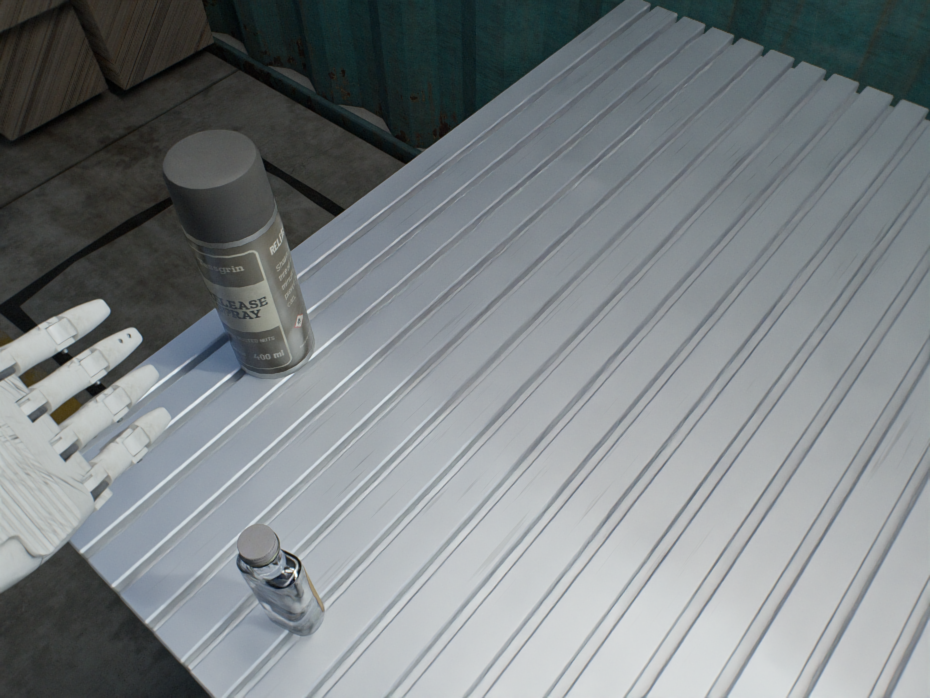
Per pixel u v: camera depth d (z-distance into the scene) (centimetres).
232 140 50.4
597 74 88.0
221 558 54.9
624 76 87.6
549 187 76.7
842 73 113.1
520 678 49.1
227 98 209.9
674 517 55.4
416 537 54.9
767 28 113.7
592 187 76.6
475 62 159.0
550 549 54.2
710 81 86.7
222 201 48.7
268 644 50.7
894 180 76.3
